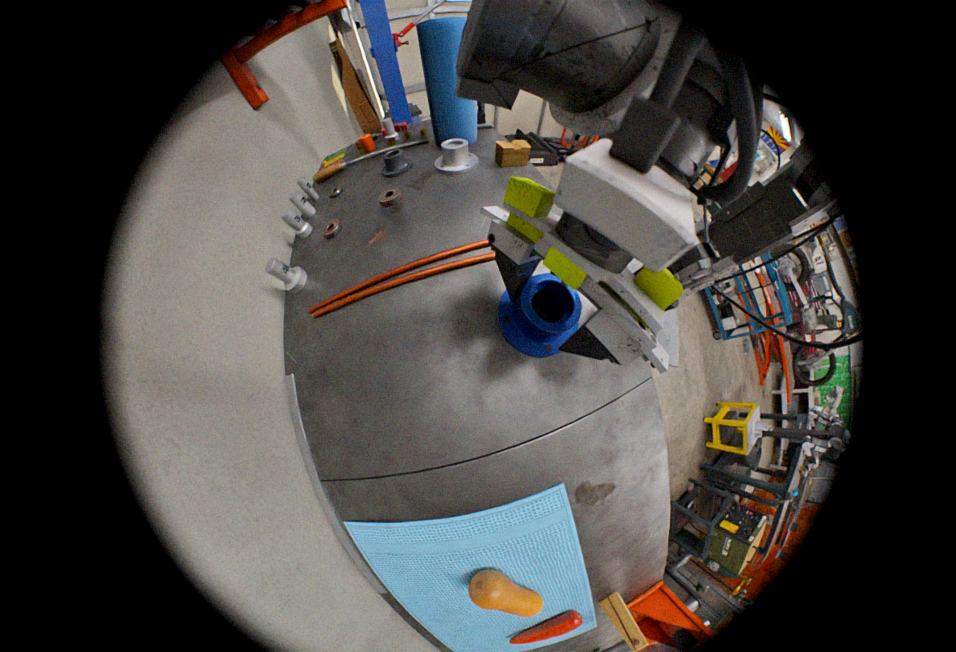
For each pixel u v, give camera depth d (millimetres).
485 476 184
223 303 119
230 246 124
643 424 193
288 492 134
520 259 140
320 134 321
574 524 162
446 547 156
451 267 231
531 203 104
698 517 481
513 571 144
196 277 74
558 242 99
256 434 130
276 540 73
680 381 1064
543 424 197
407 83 745
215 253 99
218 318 110
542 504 172
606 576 129
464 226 254
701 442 929
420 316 224
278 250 232
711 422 878
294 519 116
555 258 106
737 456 642
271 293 214
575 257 96
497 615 112
